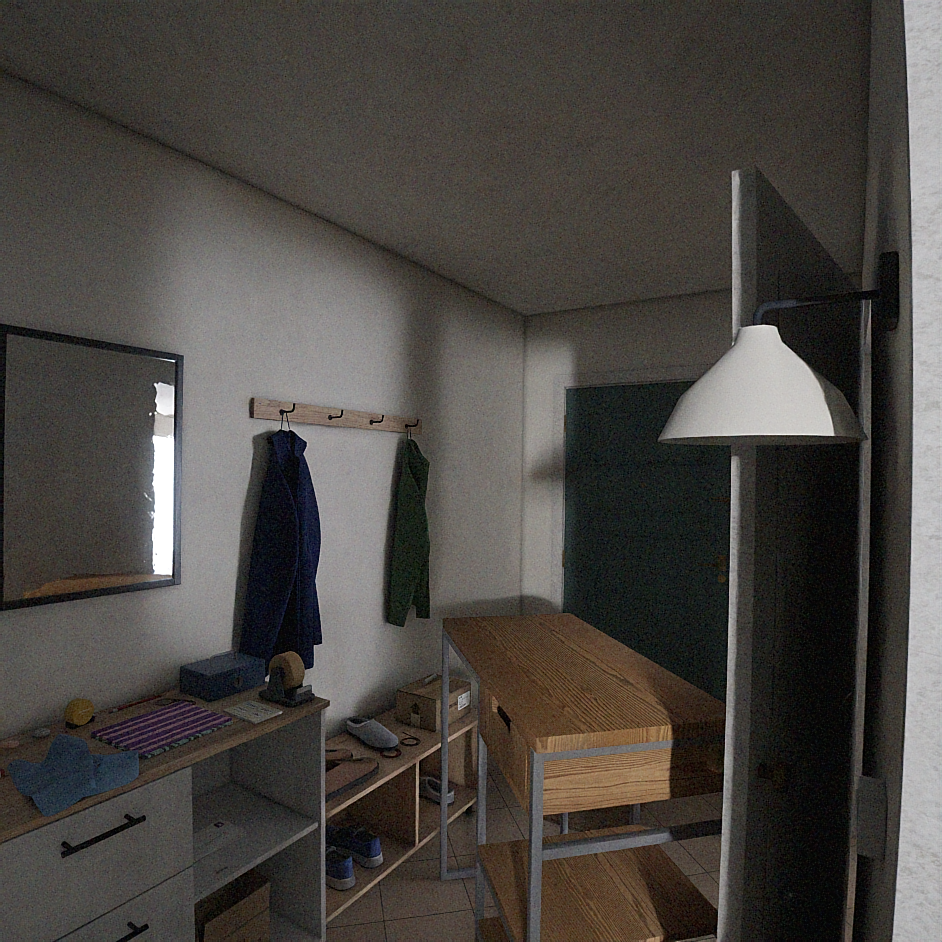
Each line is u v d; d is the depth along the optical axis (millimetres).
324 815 1793
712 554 3198
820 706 1343
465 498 3252
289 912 1856
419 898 2137
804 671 1214
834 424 697
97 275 1651
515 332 3705
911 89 548
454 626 2128
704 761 1361
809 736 1275
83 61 1411
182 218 1863
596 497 3545
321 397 2371
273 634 2041
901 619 624
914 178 548
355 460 2536
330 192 2129
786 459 1094
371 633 2630
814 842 1327
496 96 1563
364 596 2591
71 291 1595
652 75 1462
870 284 1698
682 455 3285
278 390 2193
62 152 1563
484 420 3408
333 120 1680
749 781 984
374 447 2635
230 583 2030
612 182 2027
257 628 2034
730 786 997
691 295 3263
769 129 1679
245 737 1532
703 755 1361
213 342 1965
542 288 3227
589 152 1836
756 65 1409
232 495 2034
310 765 1804
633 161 1884
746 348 783
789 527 1113
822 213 2215
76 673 1615
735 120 1642
